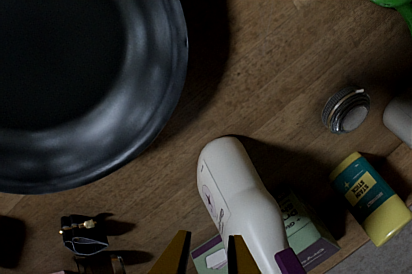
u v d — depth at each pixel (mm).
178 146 301
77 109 232
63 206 287
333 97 346
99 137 238
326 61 317
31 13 181
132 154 230
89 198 294
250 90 297
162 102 221
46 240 306
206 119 296
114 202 311
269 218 248
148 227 357
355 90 338
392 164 496
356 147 442
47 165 226
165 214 354
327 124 353
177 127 288
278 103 322
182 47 198
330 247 398
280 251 223
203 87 274
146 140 228
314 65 313
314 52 303
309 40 292
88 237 285
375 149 473
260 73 291
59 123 231
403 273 400
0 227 270
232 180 275
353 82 354
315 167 424
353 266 451
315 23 284
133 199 319
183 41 195
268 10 257
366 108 347
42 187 216
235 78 283
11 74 195
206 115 293
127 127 235
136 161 291
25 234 289
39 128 226
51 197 275
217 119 301
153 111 226
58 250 323
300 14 272
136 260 391
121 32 214
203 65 262
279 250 239
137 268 405
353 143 431
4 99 203
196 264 409
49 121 227
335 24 294
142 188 315
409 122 379
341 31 302
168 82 215
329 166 439
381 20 317
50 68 205
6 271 313
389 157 505
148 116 228
